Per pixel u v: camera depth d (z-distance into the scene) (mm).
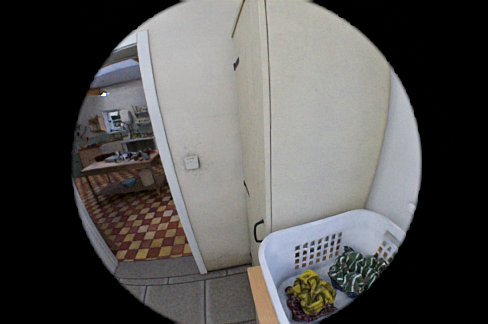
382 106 507
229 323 1038
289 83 421
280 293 547
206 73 859
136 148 4727
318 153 526
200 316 1088
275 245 542
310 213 629
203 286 1353
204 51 812
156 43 744
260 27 355
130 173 4105
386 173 573
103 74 2645
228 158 1080
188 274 1474
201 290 1316
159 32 723
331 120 489
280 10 343
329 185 592
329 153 535
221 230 1313
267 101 431
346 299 473
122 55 806
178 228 2106
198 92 889
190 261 1617
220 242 1365
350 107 484
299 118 466
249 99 594
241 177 1156
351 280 451
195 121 948
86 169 2433
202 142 1004
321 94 450
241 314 1108
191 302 1205
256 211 792
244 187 1194
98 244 1299
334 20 369
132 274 1423
